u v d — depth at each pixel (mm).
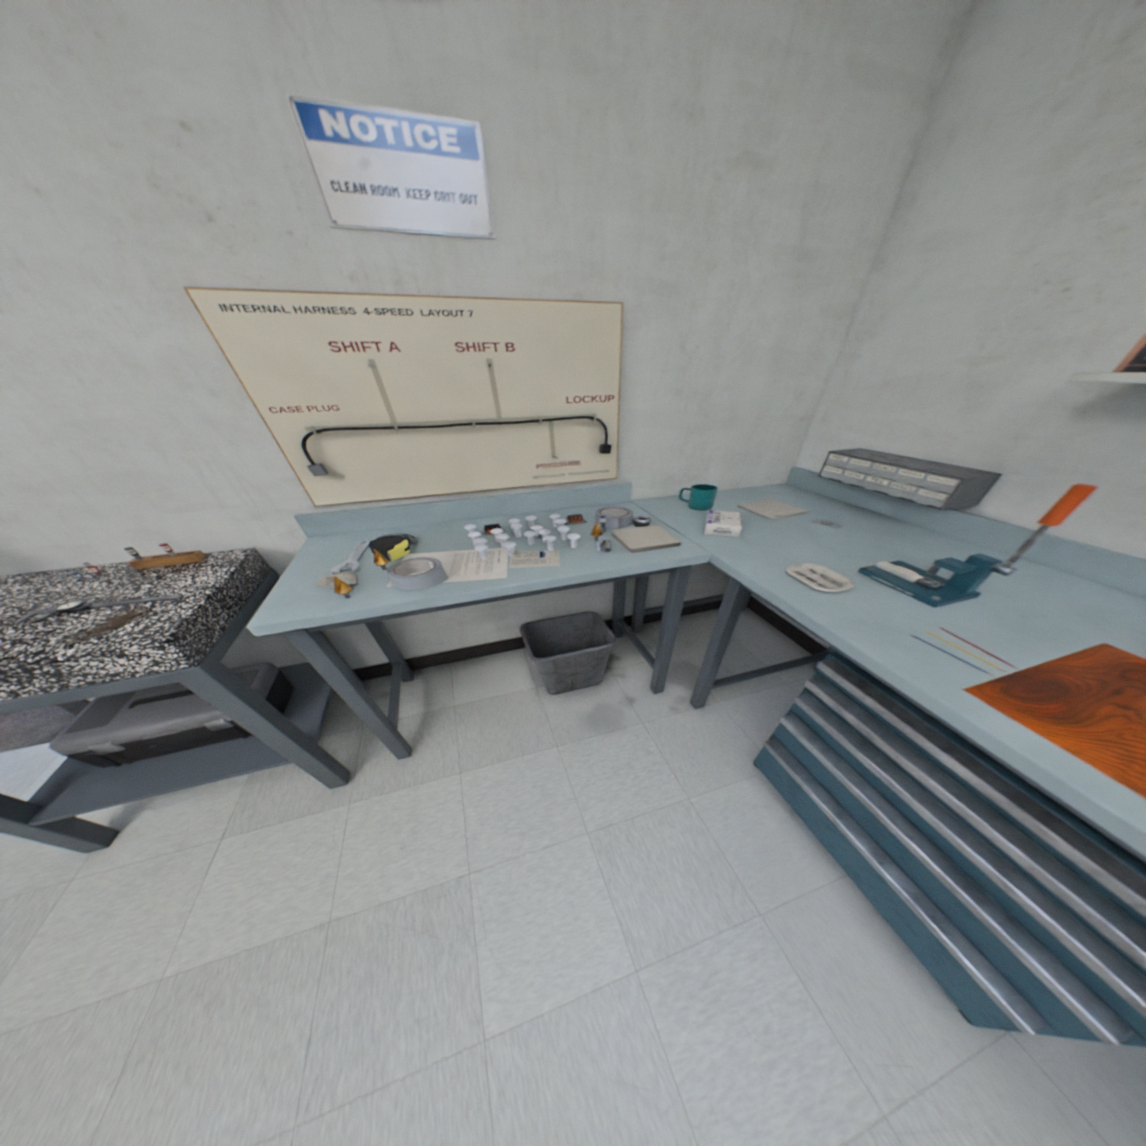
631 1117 653
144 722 962
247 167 661
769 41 745
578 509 1289
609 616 1787
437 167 723
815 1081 683
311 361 841
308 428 922
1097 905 479
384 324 837
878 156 921
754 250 974
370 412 938
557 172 777
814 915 889
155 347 771
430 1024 747
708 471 1398
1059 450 846
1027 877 561
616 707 1436
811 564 895
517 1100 669
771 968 812
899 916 806
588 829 1059
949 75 850
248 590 961
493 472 1133
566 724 1370
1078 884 498
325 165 683
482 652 1679
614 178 808
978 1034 729
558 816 1090
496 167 748
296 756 1011
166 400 829
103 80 572
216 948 849
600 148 773
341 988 792
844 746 777
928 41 813
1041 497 892
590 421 1119
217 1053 718
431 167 721
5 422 778
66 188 622
